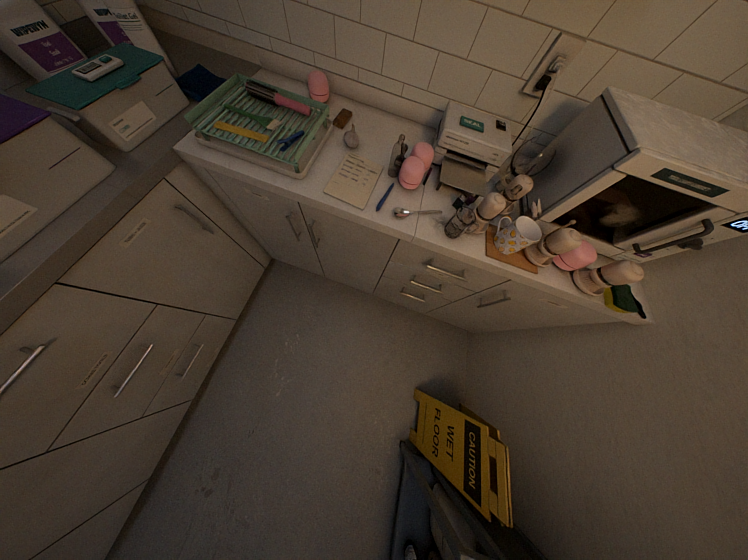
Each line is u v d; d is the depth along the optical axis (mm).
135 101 508
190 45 768
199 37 762
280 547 861
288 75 762
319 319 1269
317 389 1114
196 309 804
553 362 755
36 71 526
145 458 770
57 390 470
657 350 511
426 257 624
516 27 496
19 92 561
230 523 870
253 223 860
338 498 947
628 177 590
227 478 925
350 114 701
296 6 594
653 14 423
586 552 531
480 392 1086
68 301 446
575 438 624
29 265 387
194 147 563
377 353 1232
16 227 386
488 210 490
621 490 503
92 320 496
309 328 1239
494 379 1015
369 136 685
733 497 370
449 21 523
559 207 496
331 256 897
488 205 484
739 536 355
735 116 496
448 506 788
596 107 468
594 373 624
